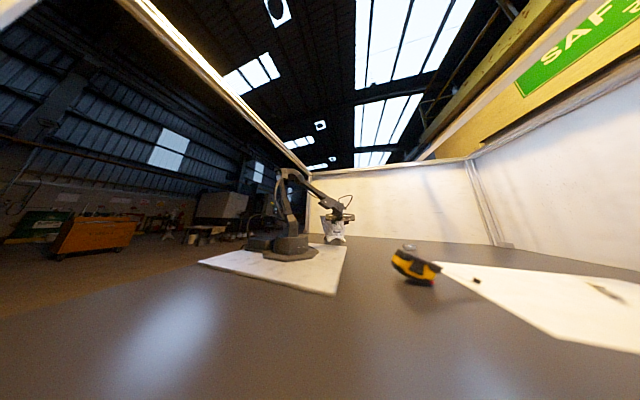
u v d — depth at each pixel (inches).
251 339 5.51
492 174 29.84
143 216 183.36
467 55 50.43
